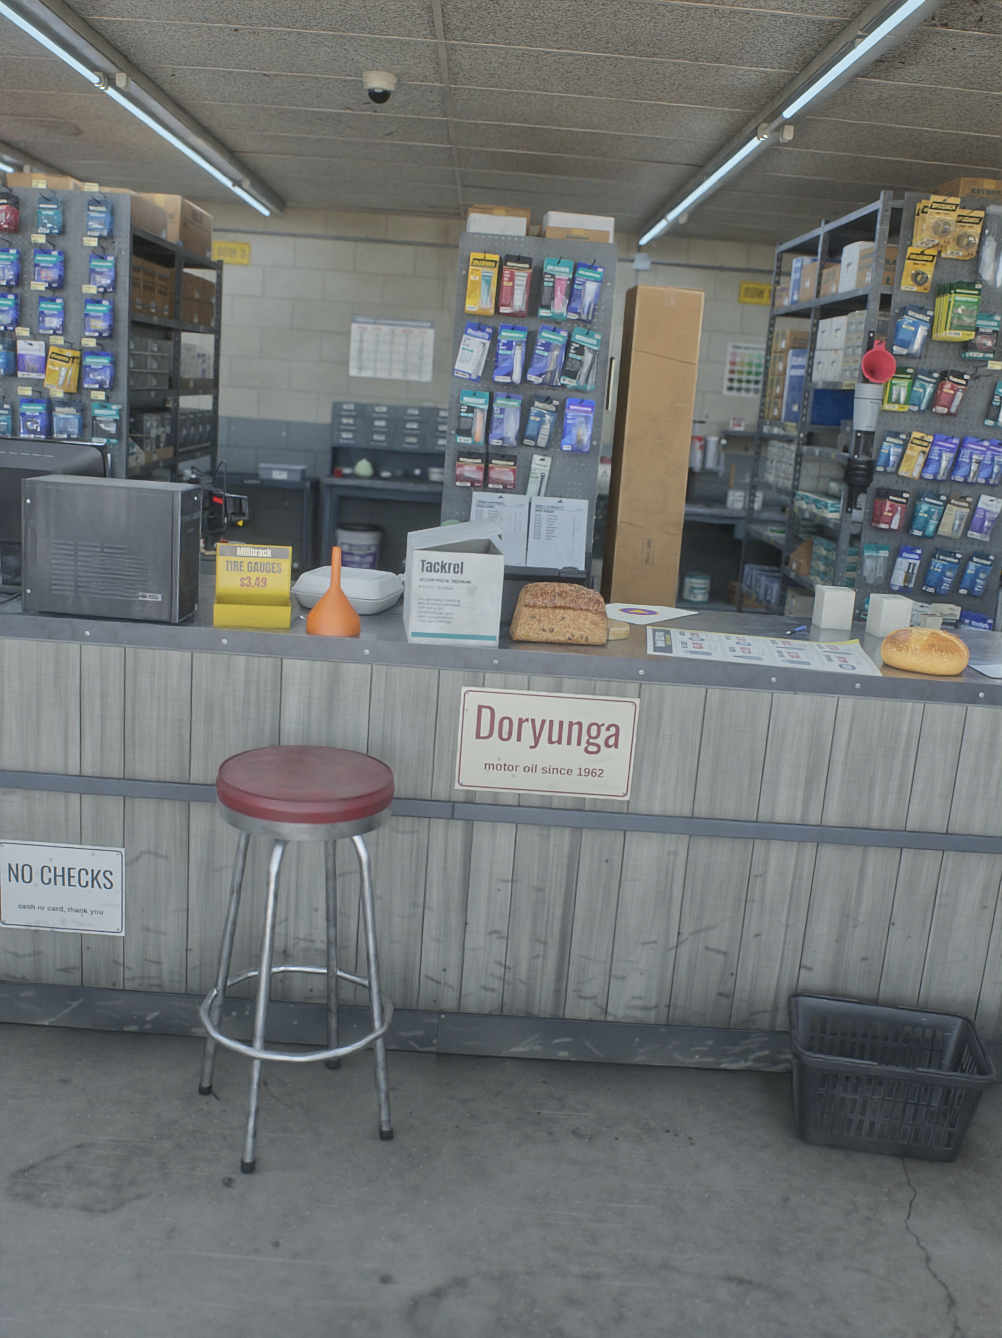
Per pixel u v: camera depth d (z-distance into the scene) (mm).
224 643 2754
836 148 5064
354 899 2893
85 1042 2897
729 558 8813
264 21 3825
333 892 2719
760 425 6790
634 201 6912
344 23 3790
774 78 4053
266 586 2898
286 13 3717
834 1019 2977
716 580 8847
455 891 2892
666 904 2905
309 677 2775
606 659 2774
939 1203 2530
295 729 2801
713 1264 2305
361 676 2776
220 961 2647
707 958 2937
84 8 3791
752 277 8390
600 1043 2977
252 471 8640
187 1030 2957
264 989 2433
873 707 2805
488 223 4819
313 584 3043
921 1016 2866
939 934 2931
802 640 3146
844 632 3306
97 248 4920
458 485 4831
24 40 4228
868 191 5980
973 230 4755
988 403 4988
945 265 4867
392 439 8300
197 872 2874
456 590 2744
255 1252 2245
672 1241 2363
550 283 4649
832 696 2801
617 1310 2168
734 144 4959
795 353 6124
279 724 2805
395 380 8515
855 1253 2360
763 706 2802
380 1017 2568
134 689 2776
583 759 2822
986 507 5046
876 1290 2260
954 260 4863
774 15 3384
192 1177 2442
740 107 4501
